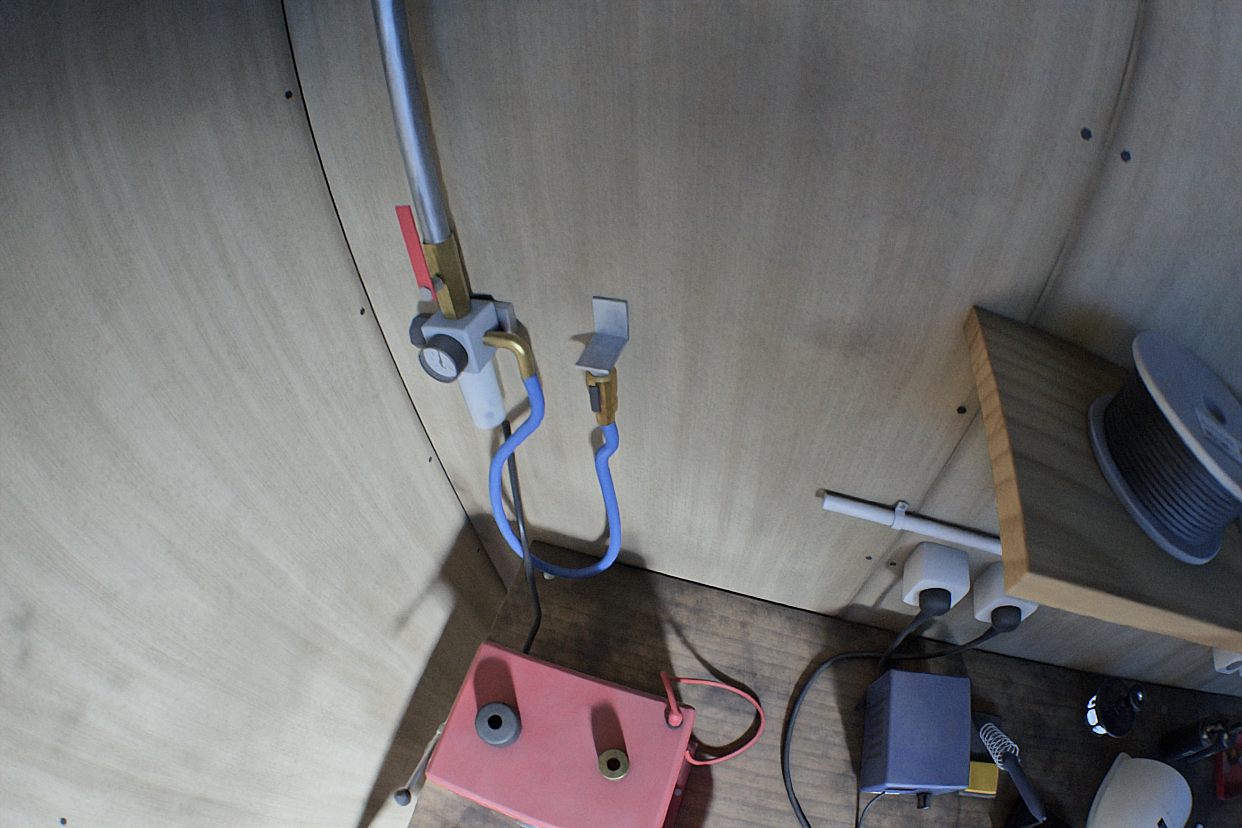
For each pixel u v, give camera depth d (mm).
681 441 521
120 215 169
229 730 371
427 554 716
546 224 356
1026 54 152
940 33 166
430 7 210
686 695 661
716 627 716
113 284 187
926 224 271
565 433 565
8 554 137
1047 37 136
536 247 376
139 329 223
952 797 560
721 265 349
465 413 587
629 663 686
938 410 387
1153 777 455
